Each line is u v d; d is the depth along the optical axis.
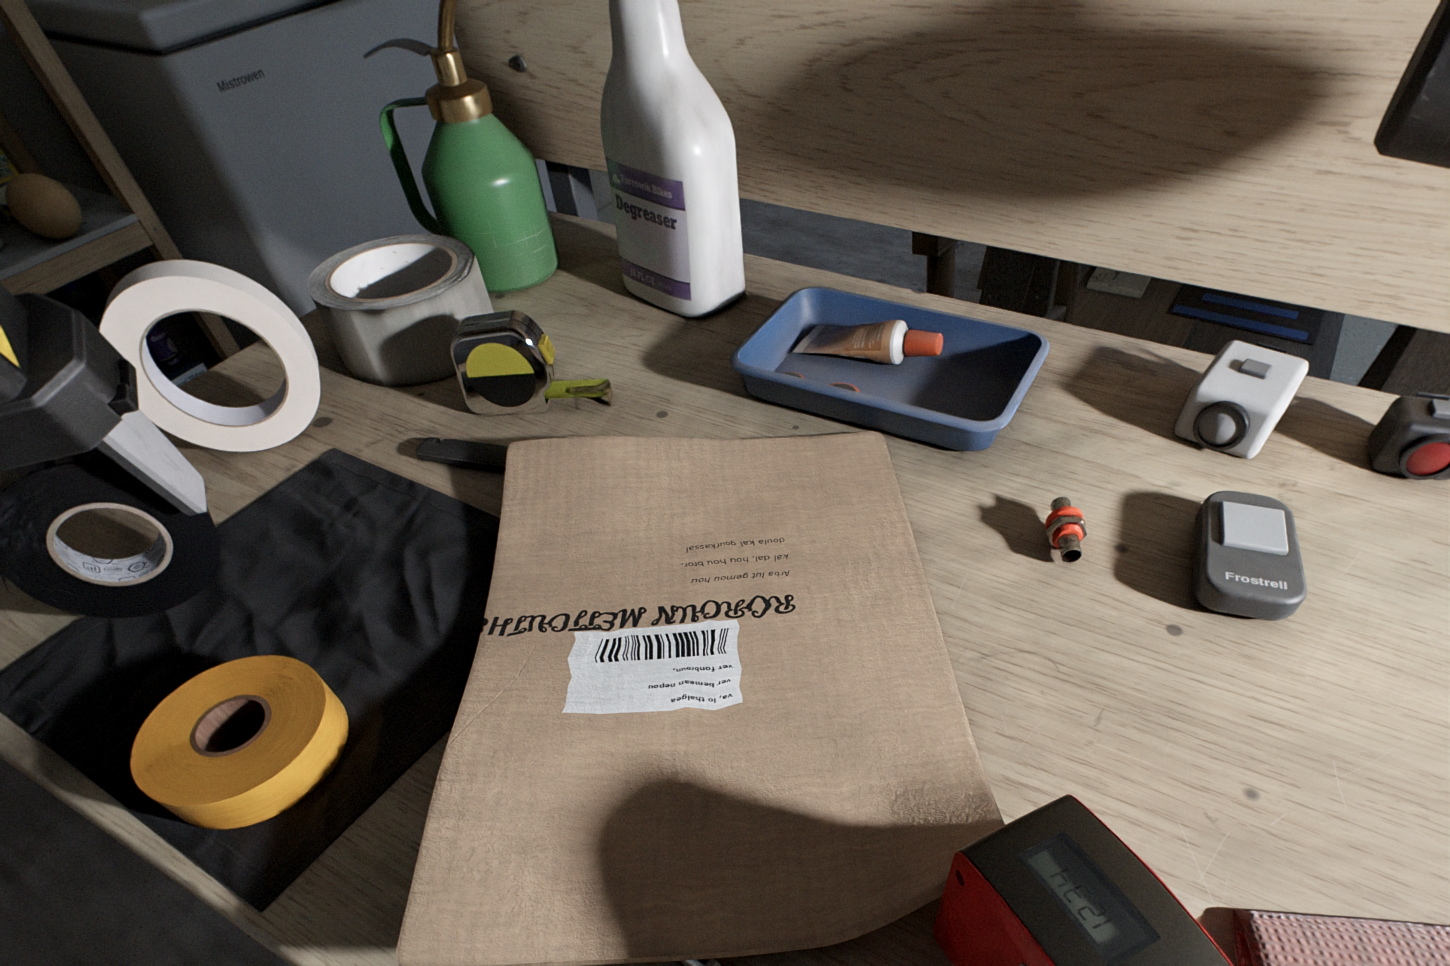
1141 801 0.292
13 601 0.381
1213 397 0.397
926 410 0.406
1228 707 0.316
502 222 0.518
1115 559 0.370
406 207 1.859
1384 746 0.302
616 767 0.297
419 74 1.766
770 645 0.340
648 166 0.460
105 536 0.408
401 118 1.768
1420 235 0.380
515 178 0.507
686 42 0.483
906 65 0.434
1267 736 0.307
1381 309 0.409
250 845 0.294
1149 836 0.283
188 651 0.355
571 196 0.622
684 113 0.435
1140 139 0.407
